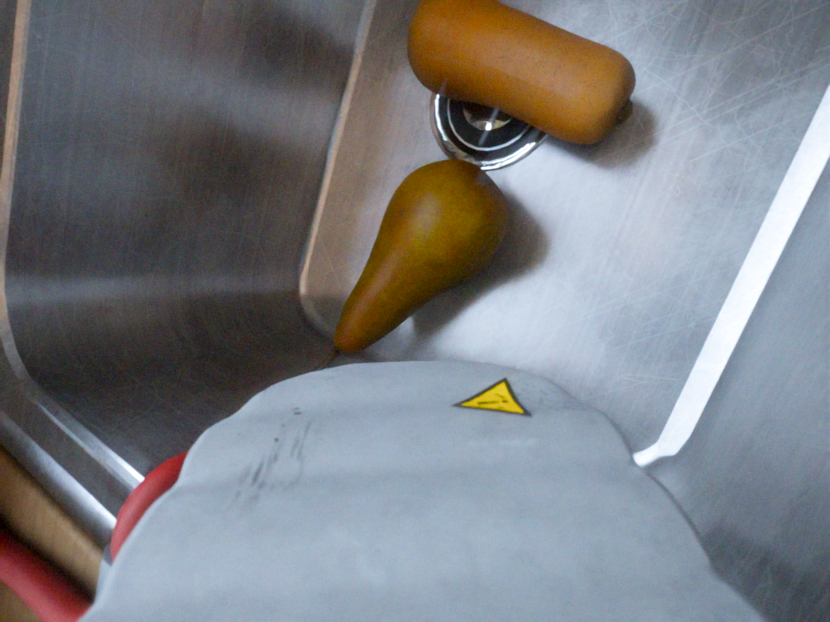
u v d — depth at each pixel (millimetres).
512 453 89
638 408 265
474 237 238
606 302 269
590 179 269
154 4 223
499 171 293
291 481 83
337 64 327
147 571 65
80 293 242
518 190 289
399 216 247
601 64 219
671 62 246
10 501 218
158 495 145
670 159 249
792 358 164
